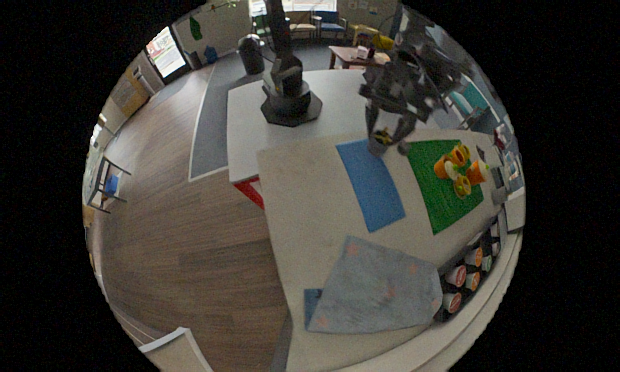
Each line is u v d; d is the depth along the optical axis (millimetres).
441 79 107
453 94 1191
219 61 2020
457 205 286
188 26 884
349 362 201
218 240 1147
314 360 207
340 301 243
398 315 226
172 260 1086
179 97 1740
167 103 1741
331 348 216
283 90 371
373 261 262
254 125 455
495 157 347
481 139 368
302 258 268
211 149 1378
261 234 1162
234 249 1130
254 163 418
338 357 208
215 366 773
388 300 238
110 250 1032
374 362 183
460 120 1589
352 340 220
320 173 309
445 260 253
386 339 214
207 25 1146
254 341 915
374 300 241
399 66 158
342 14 1535
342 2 1160
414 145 330
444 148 333
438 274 213
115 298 770
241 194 1246
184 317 932
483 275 198
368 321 227
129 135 1656
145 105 1909
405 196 295
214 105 1571
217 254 1117
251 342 910
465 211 280
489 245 226
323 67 1752
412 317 218
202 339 876
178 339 677
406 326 211
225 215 1201
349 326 223
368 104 248
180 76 2051
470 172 283
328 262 266
